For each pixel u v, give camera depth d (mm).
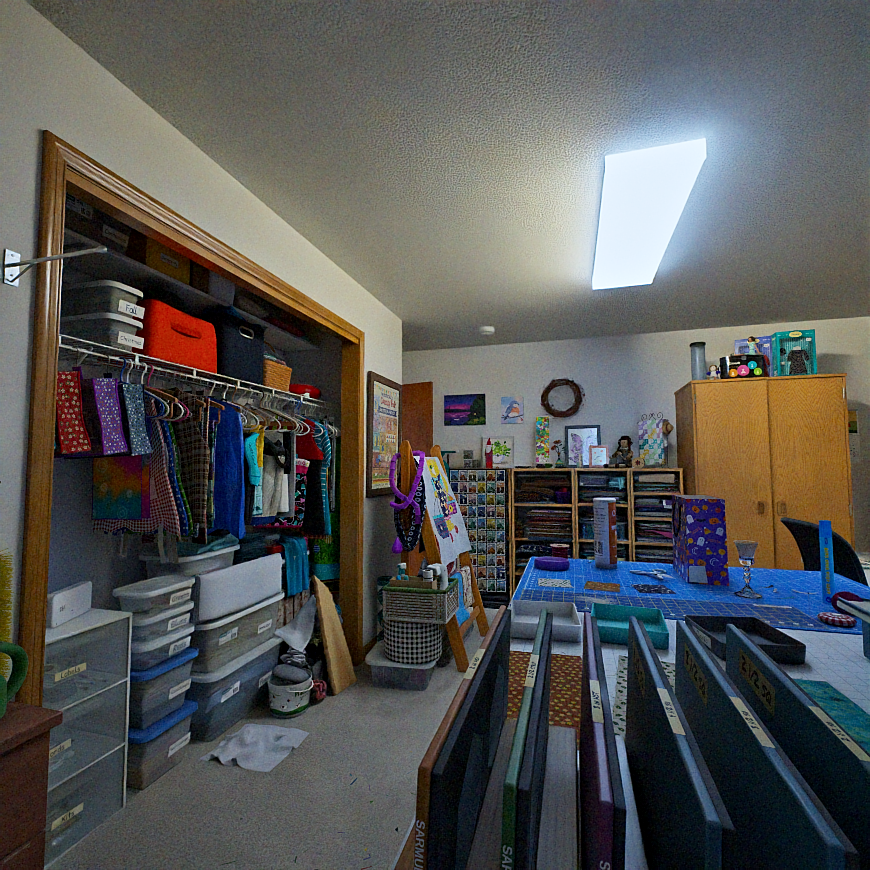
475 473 4210
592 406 4311
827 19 1247
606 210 2044
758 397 3385
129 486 1733
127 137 1463
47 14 1228
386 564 3410
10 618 1072
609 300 3370
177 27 1265
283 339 3111
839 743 274
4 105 1144
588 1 1197
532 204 2128
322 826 1619
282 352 3434
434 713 2355
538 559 1513
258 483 2272
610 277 2773
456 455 4650
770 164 1849
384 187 1995
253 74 1417
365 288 3129
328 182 1958
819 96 1508
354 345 3040
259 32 1280
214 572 2153
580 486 3998
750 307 3528
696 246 2541
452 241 2477
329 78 1433
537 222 2285
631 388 4225
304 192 2029
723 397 3458
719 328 4051
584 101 1526
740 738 301
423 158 1807
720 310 3595
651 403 4171
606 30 1277
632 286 3107
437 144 1729
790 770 252
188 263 2247
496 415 4559
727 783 321
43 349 1203
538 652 405
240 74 1417
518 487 4430
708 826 212
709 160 1824
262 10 1219
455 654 2841
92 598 2066
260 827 1615
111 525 1859
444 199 2086
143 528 1816
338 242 2484
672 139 1706
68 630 1560
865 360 3742
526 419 4475
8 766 780
